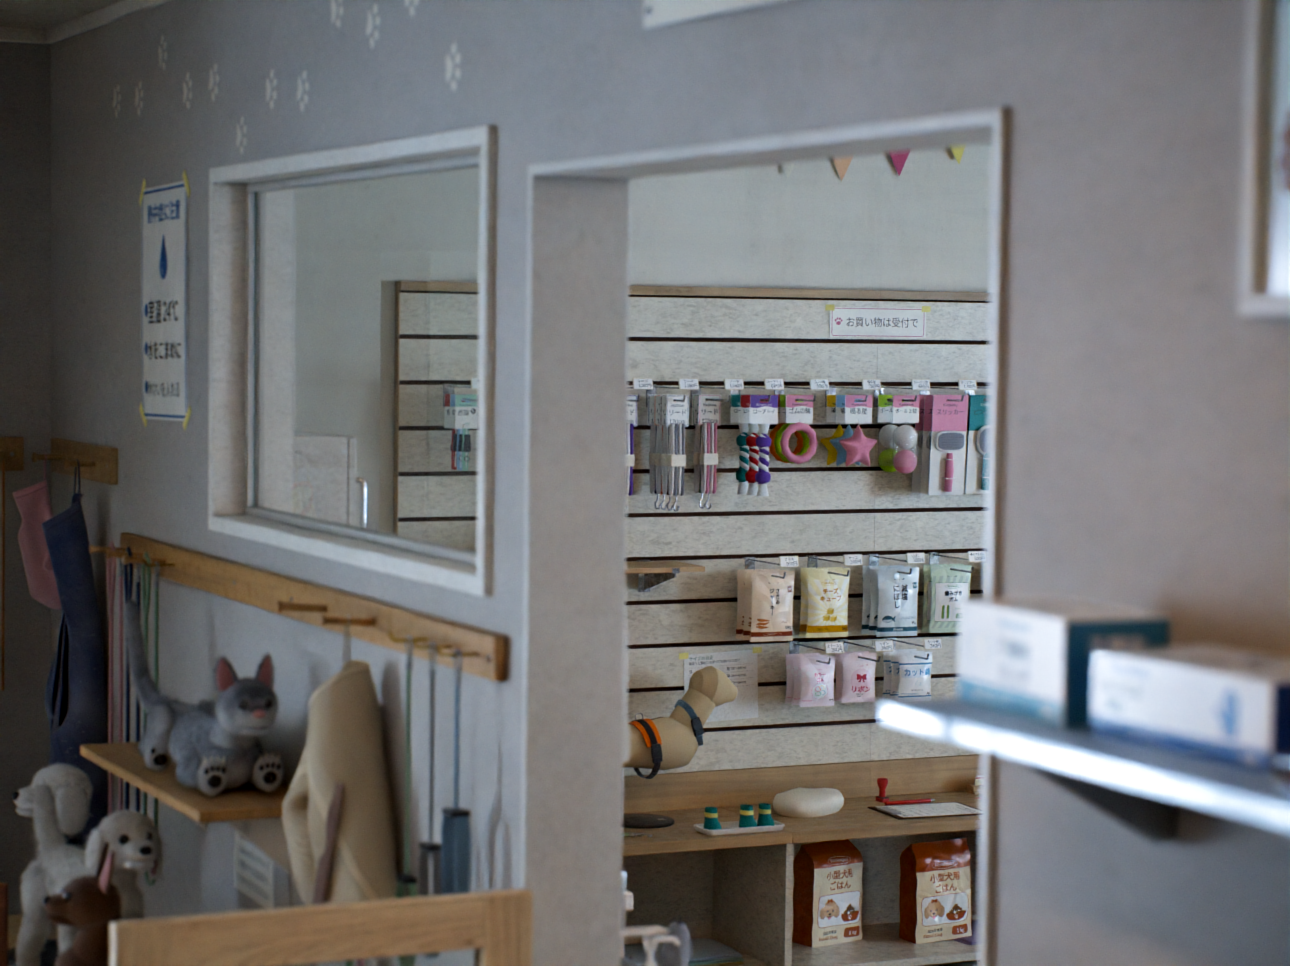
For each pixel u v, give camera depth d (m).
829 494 6.636
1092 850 2.444
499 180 3.642
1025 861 2.540
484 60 3.683
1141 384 2.370
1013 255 2.545
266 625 4.561
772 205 6.552
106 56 5.420
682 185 6.451
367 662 4.053
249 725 4.278
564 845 3.597
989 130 2.641
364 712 4.013
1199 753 2.059
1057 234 2.480
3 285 5.810
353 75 4.145
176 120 4.992
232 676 4.321
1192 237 2.303
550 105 3.489
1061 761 2.109
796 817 6.424
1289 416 2.193
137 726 5.086
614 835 3.626
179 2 4.963
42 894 4.582
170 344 5.036
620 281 3.585
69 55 5.682
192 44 4.895
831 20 2.843
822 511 6.649
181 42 4.956
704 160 3.170
